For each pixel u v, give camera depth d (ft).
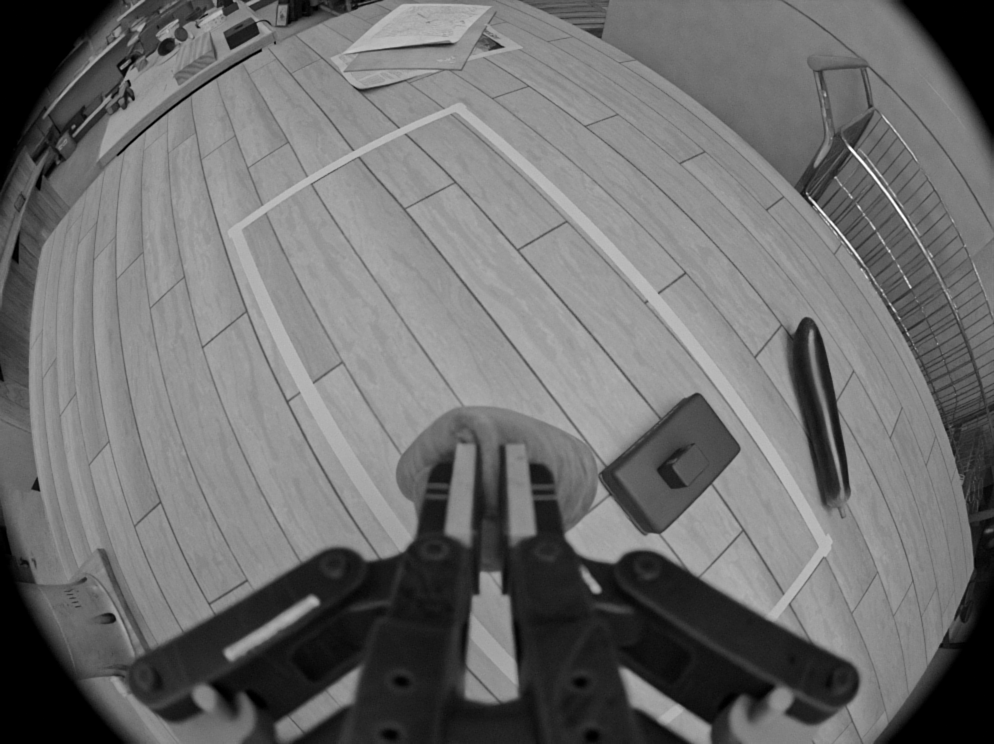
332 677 0.193
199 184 1.479
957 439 2.120
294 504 1.071
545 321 1.290
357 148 1.527
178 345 1.211
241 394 1.169
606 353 1.264
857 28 1.353
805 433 1.201
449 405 1.193
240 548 1.008
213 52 1.975
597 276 1.352
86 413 1.083
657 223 1.446
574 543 1.078
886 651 0.845
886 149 2.007
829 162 2.158
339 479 1.106
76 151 5.932
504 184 1.469
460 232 1.387
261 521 1.044
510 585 0.250
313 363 1.215
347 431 1.153
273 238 1.366
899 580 0.975
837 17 1.450
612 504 1.117
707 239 1.439
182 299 1.273
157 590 0.902
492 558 0.382
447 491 0.318
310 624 0.176
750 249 1.442
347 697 0.874
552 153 1.540
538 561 0.230
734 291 1.368
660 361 1.263
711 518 1.105
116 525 0.955
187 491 1.046
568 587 0.211
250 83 1.785
